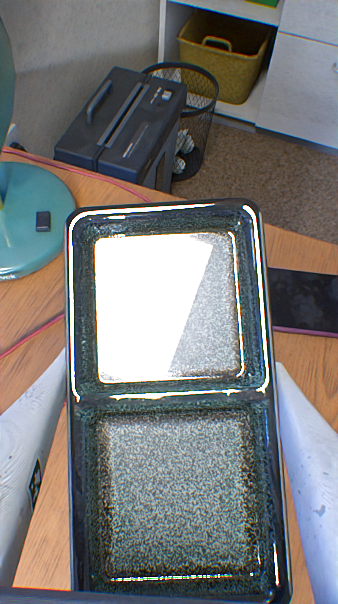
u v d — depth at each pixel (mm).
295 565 363
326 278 494
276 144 1724
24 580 350
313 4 1307
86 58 1199
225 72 1607
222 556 174
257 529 174
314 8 1314
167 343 187
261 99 1586
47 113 1105
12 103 143
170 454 180
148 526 176
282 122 1624
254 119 1675
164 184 1406
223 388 175
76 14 1083
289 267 510
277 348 460
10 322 462
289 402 165
